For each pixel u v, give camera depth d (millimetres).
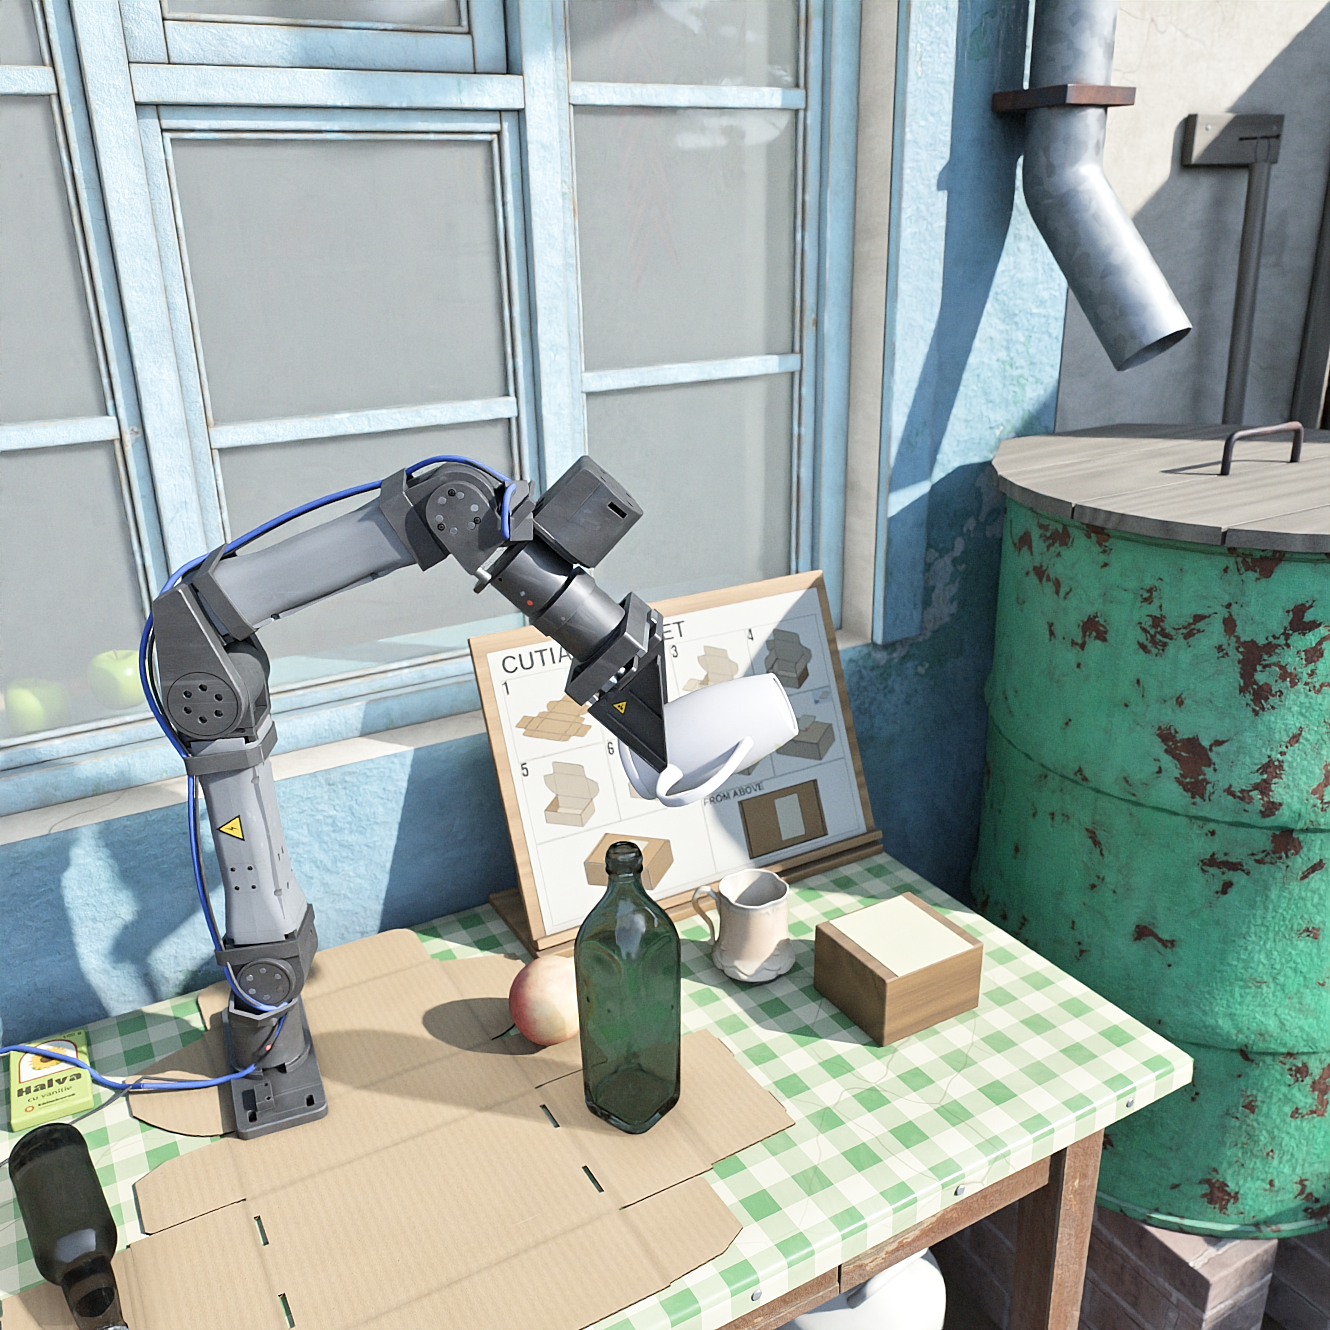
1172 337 1400
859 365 1478
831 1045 1124
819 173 1406
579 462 939
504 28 1199
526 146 1215
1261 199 1786
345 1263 899
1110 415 1876
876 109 1365
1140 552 1186
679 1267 889
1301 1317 1655
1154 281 1344
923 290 1412
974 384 1524
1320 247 1990
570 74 1235
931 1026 1143
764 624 1405
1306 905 1232
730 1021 1160
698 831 1346
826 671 1439
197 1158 1002
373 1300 868
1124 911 1308
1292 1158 1350
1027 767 1379
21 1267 906
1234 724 1184
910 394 1450
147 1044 1147
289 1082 1072
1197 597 1163
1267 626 1142
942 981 1131
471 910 1354
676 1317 856
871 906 1206
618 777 1307
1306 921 1239
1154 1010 1319
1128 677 1230
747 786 1379
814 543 1562
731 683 992
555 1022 1090
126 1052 1136
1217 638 1165
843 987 1156
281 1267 897
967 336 1495
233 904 1020
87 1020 1201
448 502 899
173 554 1164
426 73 1146
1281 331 2020
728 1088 1068
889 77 1337
